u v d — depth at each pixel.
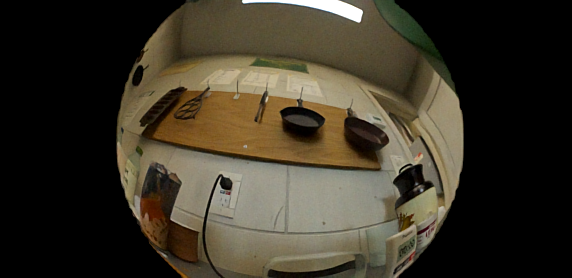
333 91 0.851
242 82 0.736
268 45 1.241
